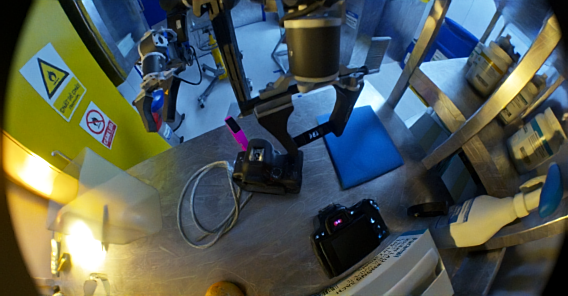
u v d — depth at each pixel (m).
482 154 0.176
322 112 0.388
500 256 0.086
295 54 0.131
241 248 0.236
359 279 0.174
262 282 0.206
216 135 0.358
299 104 0.403
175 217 0.256
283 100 0.155
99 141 0.382
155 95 1.185
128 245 0.205
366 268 0.196
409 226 0.239
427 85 0.278
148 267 0.192
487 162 0.165
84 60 0.284
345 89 0.180
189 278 0.197
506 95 0.090
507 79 0.082
